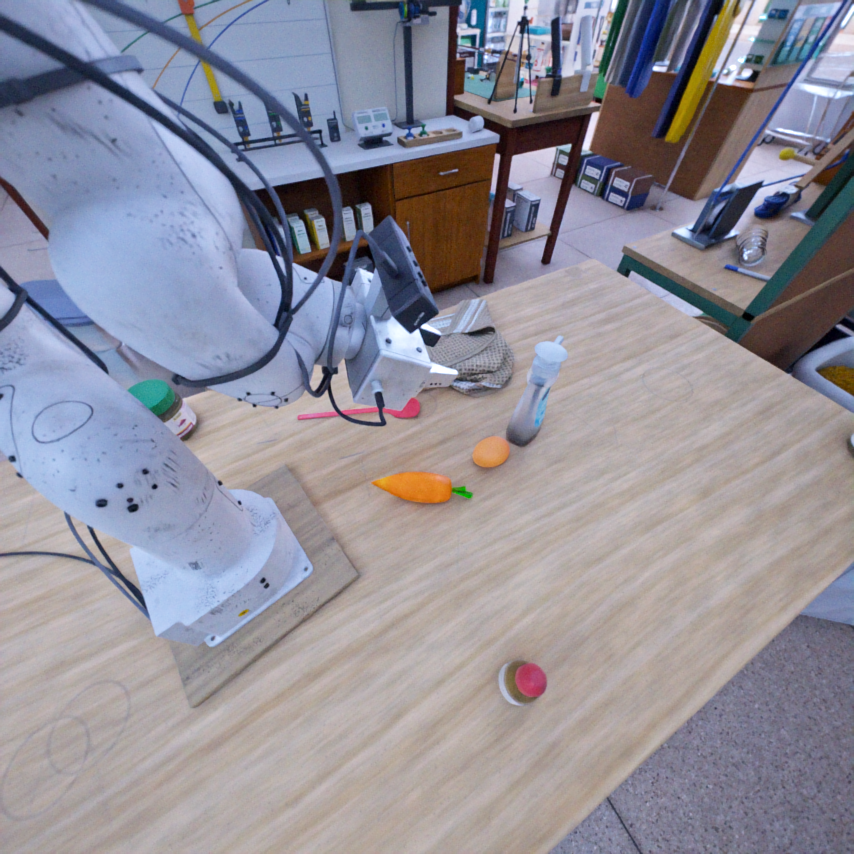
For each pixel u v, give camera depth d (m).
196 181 0.186
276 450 0.557
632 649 0.392
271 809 0.320
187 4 1.293
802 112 3.930
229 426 0.587
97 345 1.187
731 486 0.512
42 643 0.401
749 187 0.902
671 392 0.624
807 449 0.550
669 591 0.428
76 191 0.159
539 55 4.509
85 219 0.159
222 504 0.321
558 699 0.366
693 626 0.405
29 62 0.128
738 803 0.917
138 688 0.375
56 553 0.457
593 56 4.247
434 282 2.194
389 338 0.307
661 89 3.096
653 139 3.291
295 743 0.347
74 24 0.137
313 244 1.826
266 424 0.589
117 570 0.390
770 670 1.088
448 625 0.408
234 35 1.416
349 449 0.557
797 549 0.457
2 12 0.119
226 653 0.383
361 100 1.768
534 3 4.657
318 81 1.631
